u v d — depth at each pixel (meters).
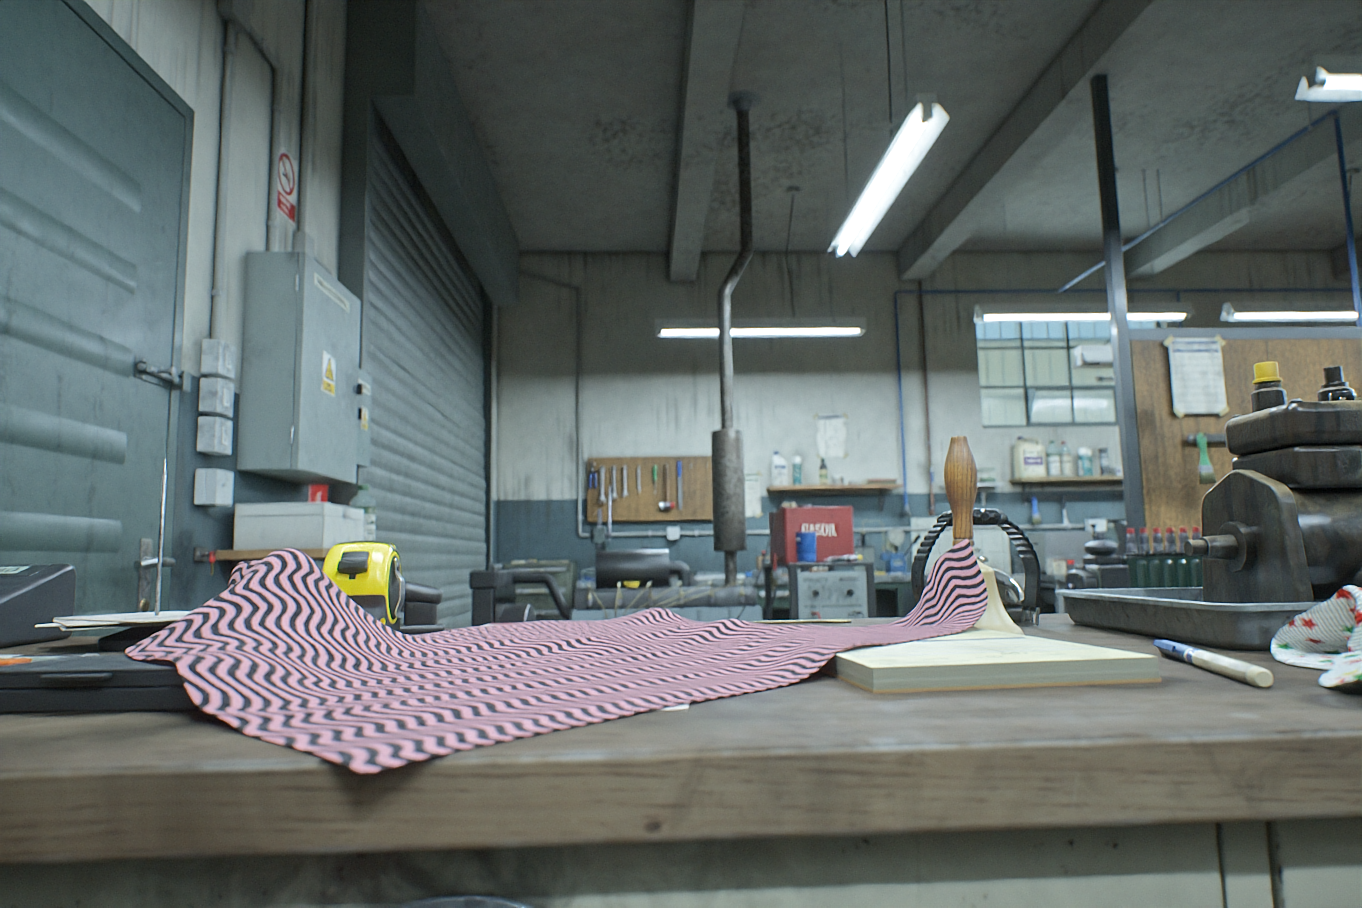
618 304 6.194
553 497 6.004
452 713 0.373
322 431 2.350
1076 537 5.740
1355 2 3.547
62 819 0.290
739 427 6.124
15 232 1.418
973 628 0.625
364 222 2.949
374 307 3.223
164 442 1.853
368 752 0.300
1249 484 0.686
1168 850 0.328
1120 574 2.186
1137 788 0.308
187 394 1.945
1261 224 5.959
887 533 5.685
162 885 0.310
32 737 0.345
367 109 2.999
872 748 0.306
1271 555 0.662
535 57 3.823
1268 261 6.461
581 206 5.435
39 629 0.804
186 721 0.375
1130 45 3.436
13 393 1.409
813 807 0.302
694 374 6.156
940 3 3.505
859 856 0.323
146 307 1.792
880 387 6.206
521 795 0.298
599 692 0.422
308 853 0.293
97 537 1.615
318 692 0.435
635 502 5.988
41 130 1.478
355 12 3.041
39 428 1.463
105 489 1.647
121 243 1.709
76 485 1.563
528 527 5.971
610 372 6.131
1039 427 6.223
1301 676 0.441
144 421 1.779
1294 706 0.357
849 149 4.746
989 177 4.660
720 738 0.317
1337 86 2.519
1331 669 0.435
